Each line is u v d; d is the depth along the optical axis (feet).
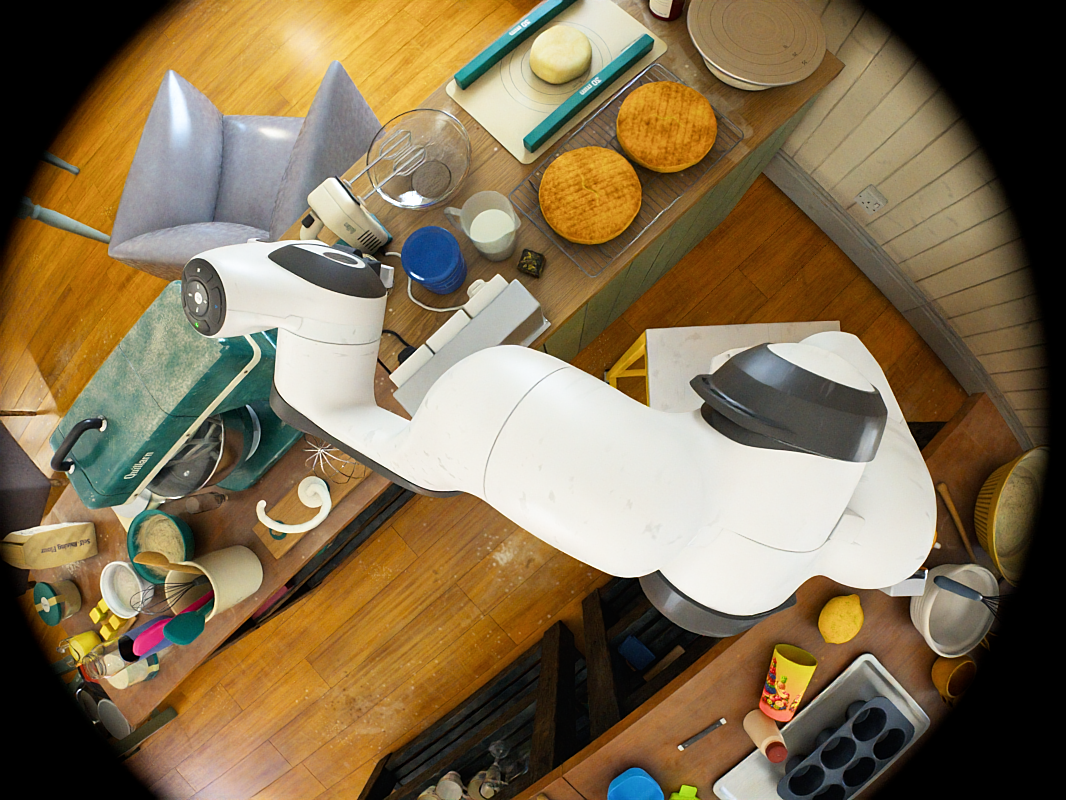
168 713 6.498
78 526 3.240
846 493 0.837
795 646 2.792
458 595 6.182
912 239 4.697
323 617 6.385
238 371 2.199
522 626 6.074
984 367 4.982
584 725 4.462
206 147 4.775
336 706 6.326
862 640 2.741
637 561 0.789
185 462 2.967
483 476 0.909
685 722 2.851
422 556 6.253
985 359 4.883
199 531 3.274
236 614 3.221
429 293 3.132
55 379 7.090
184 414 2.122
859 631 2.746
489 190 3.110
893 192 4.463
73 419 2.086
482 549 6.166
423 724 6.178
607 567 0.825
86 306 7.049
